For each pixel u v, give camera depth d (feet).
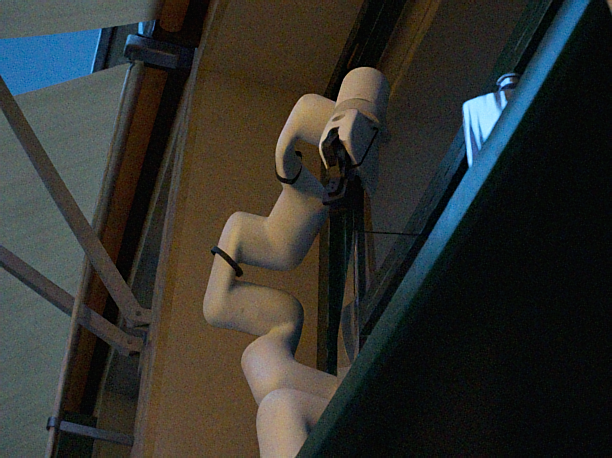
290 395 4.905
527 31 5.248
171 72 10.809
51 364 14.567
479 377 2.910
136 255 12.910
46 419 15.809
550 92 2.157
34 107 10.248
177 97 11.525
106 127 11.322
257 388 5.232
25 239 11.856
